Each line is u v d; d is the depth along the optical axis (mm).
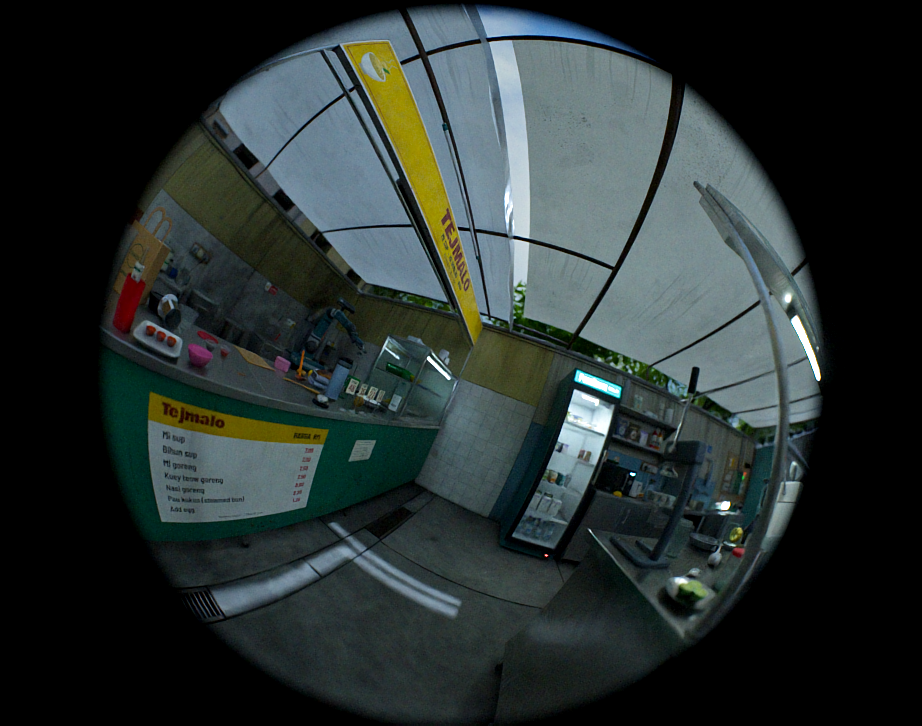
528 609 664
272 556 427
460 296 1730
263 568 324
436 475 2362
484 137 658
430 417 2256
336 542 831
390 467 1554
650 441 1763
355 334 1356
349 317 3474
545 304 2222
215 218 734
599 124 340
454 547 1297
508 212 1081
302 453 700
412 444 1832
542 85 252
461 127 624
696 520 929
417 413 1979
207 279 998
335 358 3261
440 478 2341
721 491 1042
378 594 576
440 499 2184
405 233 1829
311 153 858
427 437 2149
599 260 1137
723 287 557
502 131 565
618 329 1880
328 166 1037
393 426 1408
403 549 1058
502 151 653
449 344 2848
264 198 1192
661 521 1058
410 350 1956
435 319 3021
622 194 660
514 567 1171
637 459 1841
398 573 801
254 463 466
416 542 1200
